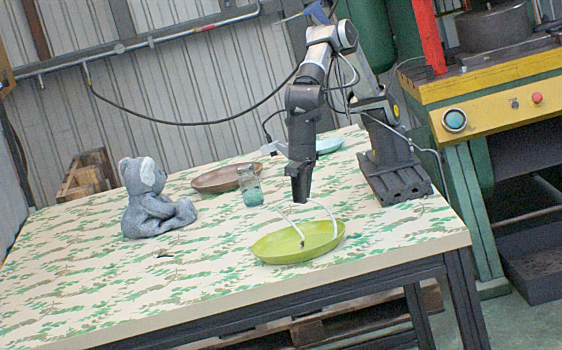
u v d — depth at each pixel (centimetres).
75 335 249.0
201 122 574.8
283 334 473.2
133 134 619.6
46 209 369.5
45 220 355.7
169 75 614.6
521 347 406.1
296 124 254.2
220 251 279.6
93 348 250.7
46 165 619.9
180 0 607.1
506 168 467.2
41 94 611.9
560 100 448.3
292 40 605.5
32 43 606.1
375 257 249.1
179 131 621.9
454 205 502.0
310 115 252.9
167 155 623.3
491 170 462.9
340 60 283.0
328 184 312.1
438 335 433.4
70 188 457.3
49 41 607.8
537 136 475.2
